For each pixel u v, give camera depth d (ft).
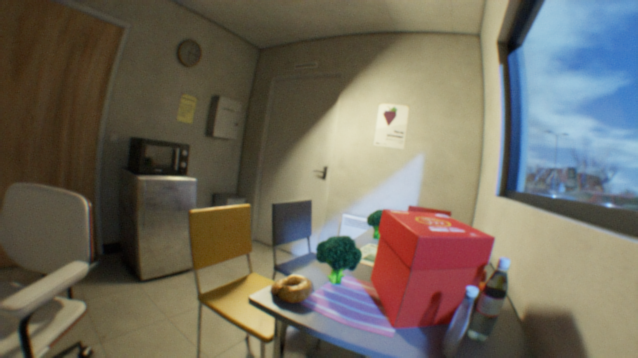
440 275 1.581
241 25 7.976
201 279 5.649
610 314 0.623
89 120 4.440
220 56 8.340
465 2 4.780
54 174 3.691
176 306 4.116
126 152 5.648
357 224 7.482
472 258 1.570
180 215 5.539
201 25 7.173
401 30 7.201
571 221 1.204
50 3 2.854
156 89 6.263
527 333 1.344
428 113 6.876
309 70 8.913
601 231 0.848
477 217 5.515
